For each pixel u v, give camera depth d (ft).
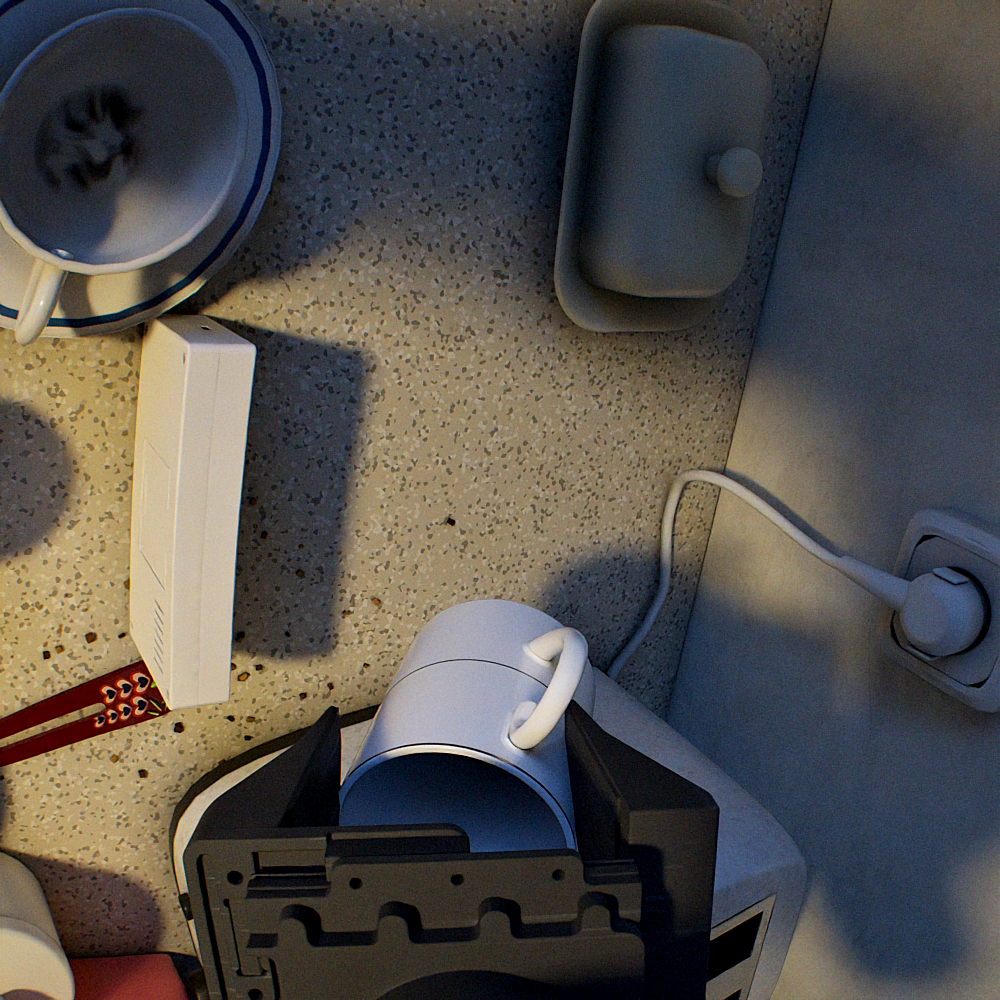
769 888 1.400
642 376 1.580
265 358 1.147
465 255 1.257
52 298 0.757
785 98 1.454
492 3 1.065
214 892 0.615
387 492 1.374
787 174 1.548
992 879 1.543
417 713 0.855
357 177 1.095
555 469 1.561
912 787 1.642
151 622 1.084
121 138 0.835
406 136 1.105
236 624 1.310
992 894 1.547
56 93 0.749
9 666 1.095
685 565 1.890
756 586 1.839
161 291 0.962
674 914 0.708
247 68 0.881
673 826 0.684
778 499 1.756
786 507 1.746
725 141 1.234
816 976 1.898
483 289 1.305
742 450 1.800
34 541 1.048
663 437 1.682
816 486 1.683
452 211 1.208
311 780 0.723
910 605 1.398
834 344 1.589
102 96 0.792
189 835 1.304
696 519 1.845
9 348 0.913
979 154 1.294
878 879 1.734
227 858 0.603
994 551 1.359
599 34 1.155
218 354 0.896
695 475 1.660
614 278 1.321
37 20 0.690
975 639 1.393
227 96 0.779
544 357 1.434
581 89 1.170
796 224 1.591
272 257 1.081
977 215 1.326
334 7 0.944
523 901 0.613
